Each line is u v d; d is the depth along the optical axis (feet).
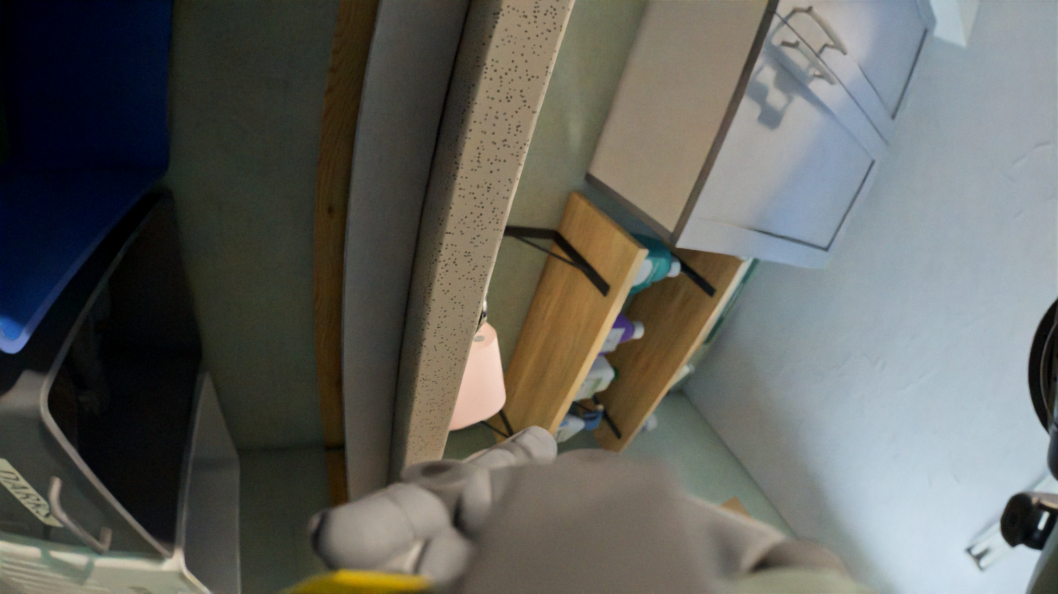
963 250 2.390
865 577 2.967
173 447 1.600
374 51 0.485
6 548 0.769
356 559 0.184
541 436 0.473
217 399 2.434
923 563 2.399
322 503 3.018
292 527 2.739
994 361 2.098
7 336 0.482
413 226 0.691
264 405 2.926
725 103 1.731
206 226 1.942
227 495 2.563
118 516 0.910
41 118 0.937
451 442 4.009
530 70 0.495
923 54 1.954
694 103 1.906
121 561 1.129
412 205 0.665
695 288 3.237
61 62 0.873
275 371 2.777
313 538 0.199
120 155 1.291
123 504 1.234
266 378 2.778
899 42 1.807
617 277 2.430
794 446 4.130
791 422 4.200
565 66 2.240
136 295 1.722
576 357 2.822
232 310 2.332
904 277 2.992
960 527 2.140
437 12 0.482
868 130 2.229
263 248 2.195
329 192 2.112
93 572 1.076
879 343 3.254
